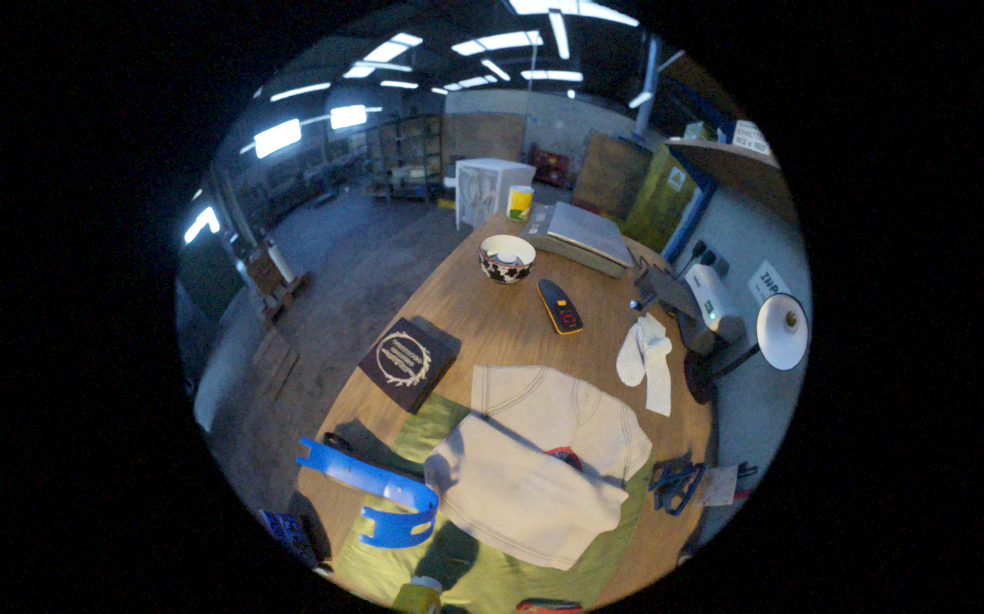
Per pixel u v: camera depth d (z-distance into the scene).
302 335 1.072
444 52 2.176
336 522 0.067
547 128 3.458
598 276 0.419
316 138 2.795
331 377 0.938
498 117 1.733
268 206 2.351
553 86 5.332
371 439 0.168
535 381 0.245
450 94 3.166
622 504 0.119
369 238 2.019
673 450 0.158
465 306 0.320
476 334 0.288
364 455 0.151
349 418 0.177
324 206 3.080
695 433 0.165
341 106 2.674
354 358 1.065
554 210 0.509
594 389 0.239
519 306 0.332
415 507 0.112
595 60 1.849
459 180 1.682
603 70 2.467
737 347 0.186
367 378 0.219
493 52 2.476
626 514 0.105
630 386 0.244
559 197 3.757
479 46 2.045
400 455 0.163
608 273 0.411
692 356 0.260
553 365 0.265
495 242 0.364
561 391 0.229
